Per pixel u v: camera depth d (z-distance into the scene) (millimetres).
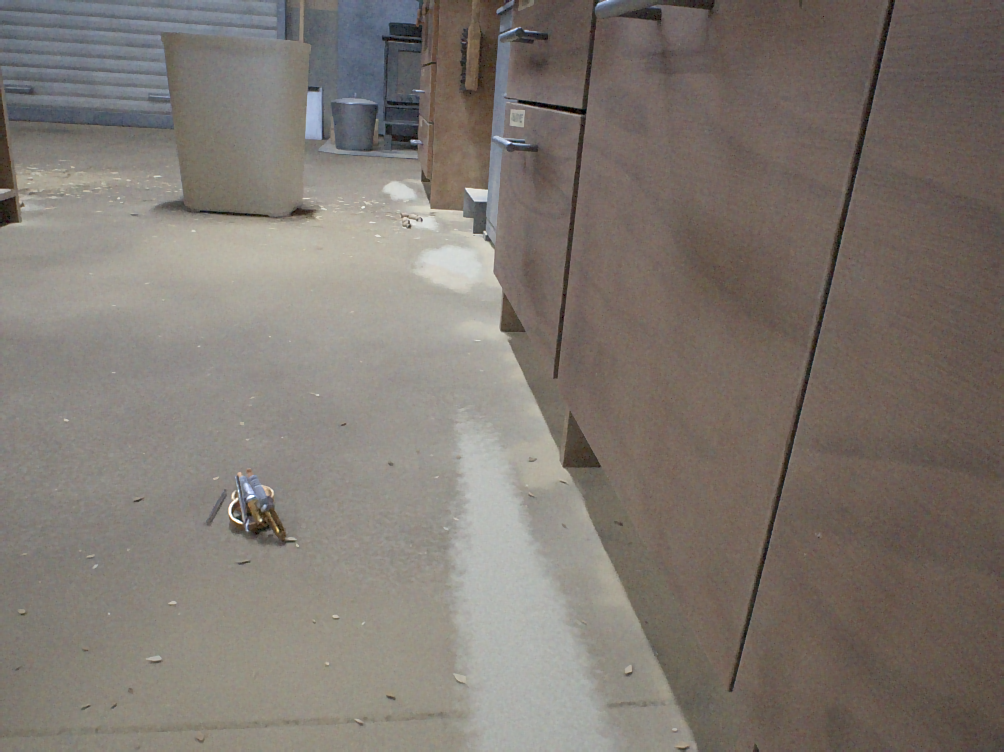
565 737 508
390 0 4987
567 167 809
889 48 292
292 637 582
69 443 844
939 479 263
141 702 509
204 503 752
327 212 2397
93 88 4864
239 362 1119
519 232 1085
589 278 716
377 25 5032
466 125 2535
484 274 1765
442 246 2031
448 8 2394
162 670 539
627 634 617
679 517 492
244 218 2197
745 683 399
